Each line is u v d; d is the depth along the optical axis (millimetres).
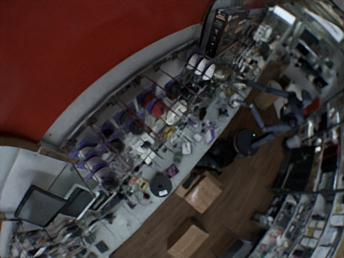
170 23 346
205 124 1520
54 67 157
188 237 1469
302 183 1477
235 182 2217
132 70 410
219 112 1518
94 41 200
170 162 1330
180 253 1354
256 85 1476
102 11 144
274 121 2800
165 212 1945
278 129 1178
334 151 1177
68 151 366
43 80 150
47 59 127
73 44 158
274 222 1541
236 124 2666
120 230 1006
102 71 293
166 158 1342
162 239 1744
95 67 264
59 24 94
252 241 1751
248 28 911
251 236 1798
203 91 764
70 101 260
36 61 106
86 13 120
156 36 354
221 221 1929
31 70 107
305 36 2858
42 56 112
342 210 520
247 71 1868
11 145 120
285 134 2695
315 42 2663
